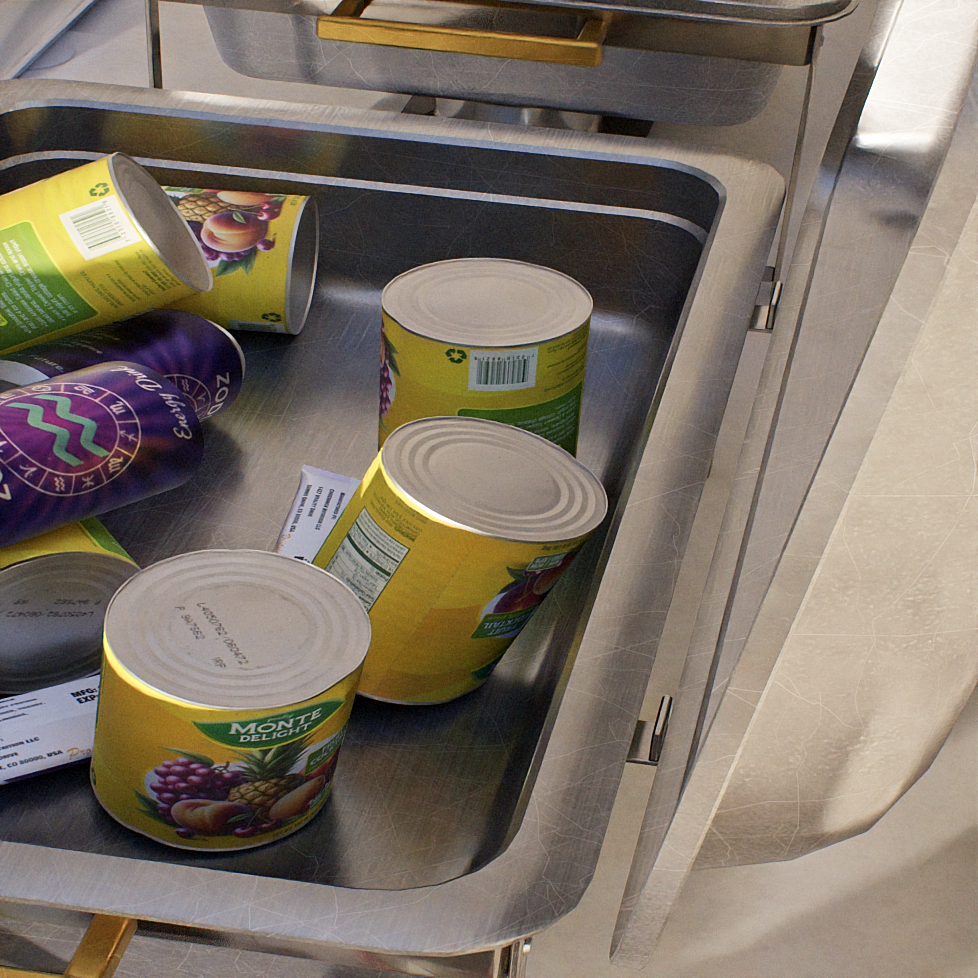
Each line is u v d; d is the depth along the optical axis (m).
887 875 0.941
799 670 0.583
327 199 1.095
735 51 1.228
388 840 0.805
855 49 1.639
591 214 1.078
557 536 0.801
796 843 0.636
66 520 0.811
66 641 0.850
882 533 0.549
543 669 0.882
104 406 0.816
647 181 1.065
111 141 1.098
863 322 0.930
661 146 1.069
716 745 0.568
